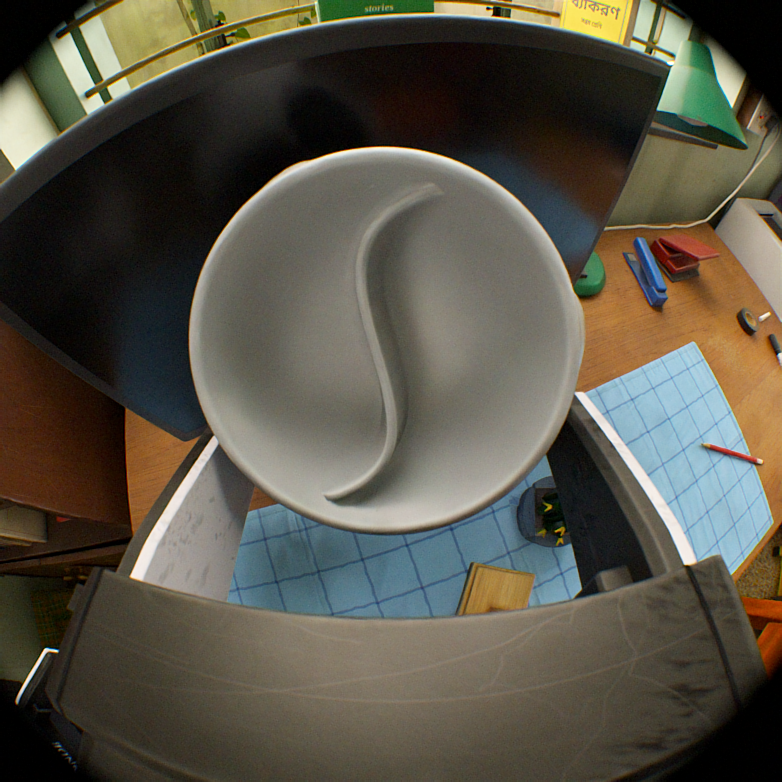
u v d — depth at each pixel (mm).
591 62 106
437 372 88
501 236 61
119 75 231
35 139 192
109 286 134
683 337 408
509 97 125
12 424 249
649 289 443
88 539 489
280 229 66
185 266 150
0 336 246
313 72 93
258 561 331
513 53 101
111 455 437
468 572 311
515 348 74
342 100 109
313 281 82
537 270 60
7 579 648
